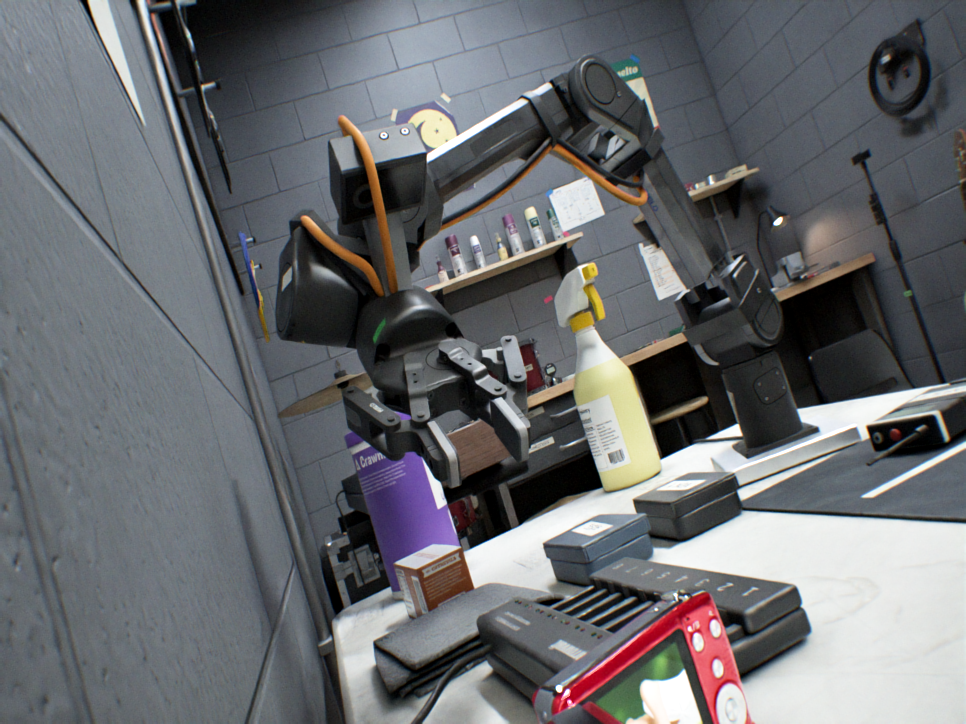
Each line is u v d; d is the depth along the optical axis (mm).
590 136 820
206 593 325
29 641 136
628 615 451
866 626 365
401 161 509
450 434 1200
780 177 4070
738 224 4299
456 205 3946
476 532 3728
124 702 177
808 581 450
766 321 787
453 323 545
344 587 2958
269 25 3864
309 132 3830
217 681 293
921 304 3439
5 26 261
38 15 331
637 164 778
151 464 289
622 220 4143
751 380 793
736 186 4201
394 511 919
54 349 205
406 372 492
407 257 550
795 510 595
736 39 4091
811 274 3662
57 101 316
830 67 3547
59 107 317
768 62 3915
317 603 1084
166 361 411
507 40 4146
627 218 4152
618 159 789
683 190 795
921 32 3058
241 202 3706
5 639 127
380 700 568
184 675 243
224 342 997
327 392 2141
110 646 179
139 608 214
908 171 3306
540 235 3860
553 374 3684
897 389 3101
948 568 390
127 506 234
